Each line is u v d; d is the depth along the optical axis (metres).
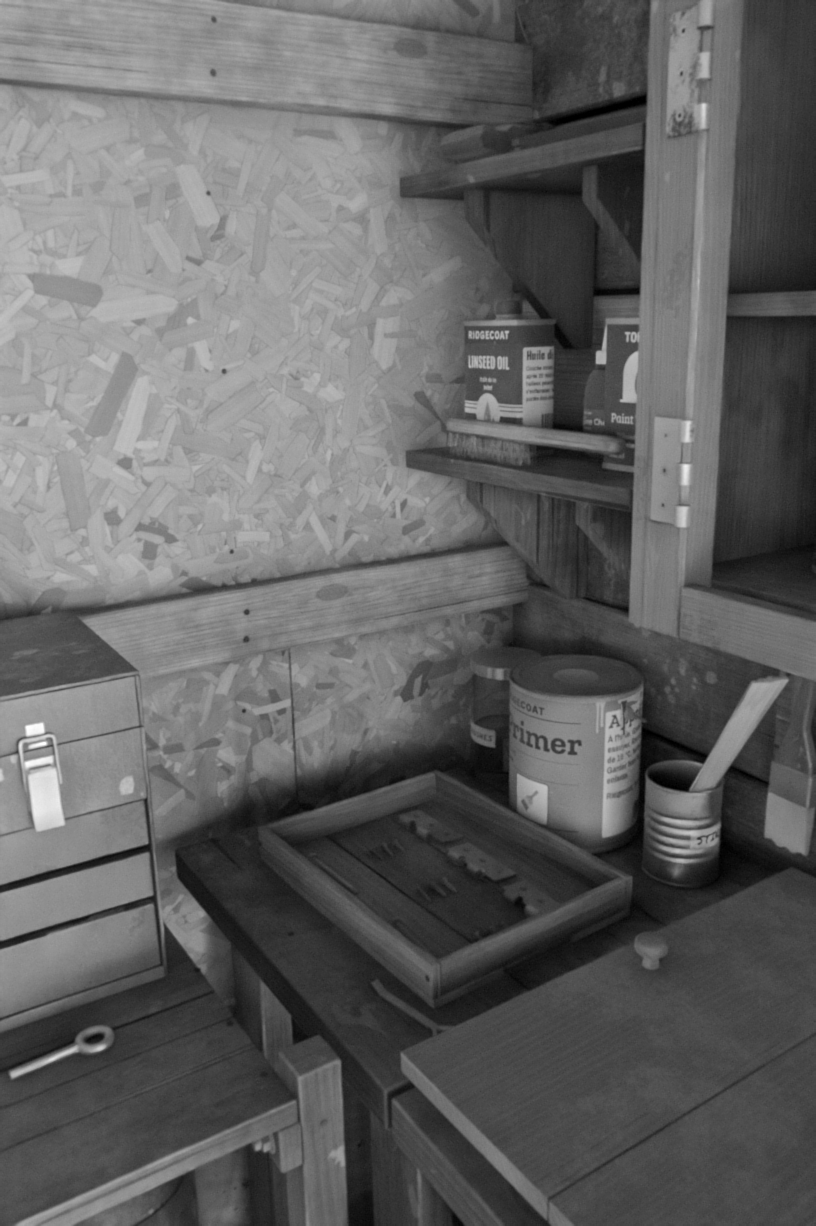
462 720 1.535
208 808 1.338
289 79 1.156
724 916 1.025
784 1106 0.778
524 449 1.165
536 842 1.196
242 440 1.257
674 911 1.104
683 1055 0.834
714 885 1.152
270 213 1.216
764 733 1.175
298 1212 0.851
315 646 1.373
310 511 1.327
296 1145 0.814
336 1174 0.843
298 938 1.069
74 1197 0.721
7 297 1.083
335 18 1.169
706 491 0.896
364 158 1.265
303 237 1.244
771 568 0.959
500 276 1.407
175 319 1.182
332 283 1.277
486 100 1.295
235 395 1.240
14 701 0.836
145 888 0.932
